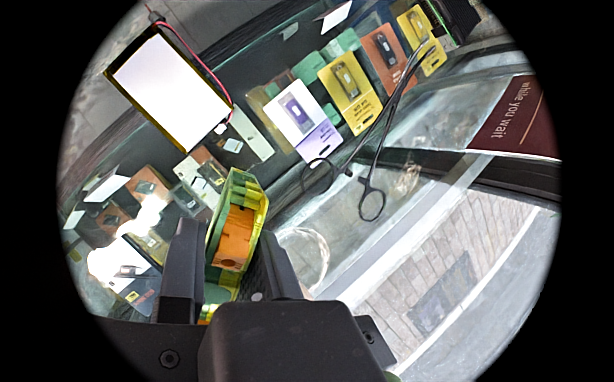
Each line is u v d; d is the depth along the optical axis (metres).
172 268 0.068
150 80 0.136
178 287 0.064
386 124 0.207
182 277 0.067
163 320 0.052
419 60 0.199
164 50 0.135
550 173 0.363
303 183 0.190
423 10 0.190
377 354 0.067
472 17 0.189
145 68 0.134
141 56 0.131
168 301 0.057
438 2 0.173
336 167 0.198
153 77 0.137
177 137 0.149
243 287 0.107
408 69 0.200
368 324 0.077
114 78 0.128
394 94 0.201
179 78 0.142
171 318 0.054
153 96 0.139
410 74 0.202
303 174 0.188
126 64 0.129
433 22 0.196
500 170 0.462
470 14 0.188
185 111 0.148
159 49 0.134
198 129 0.153
